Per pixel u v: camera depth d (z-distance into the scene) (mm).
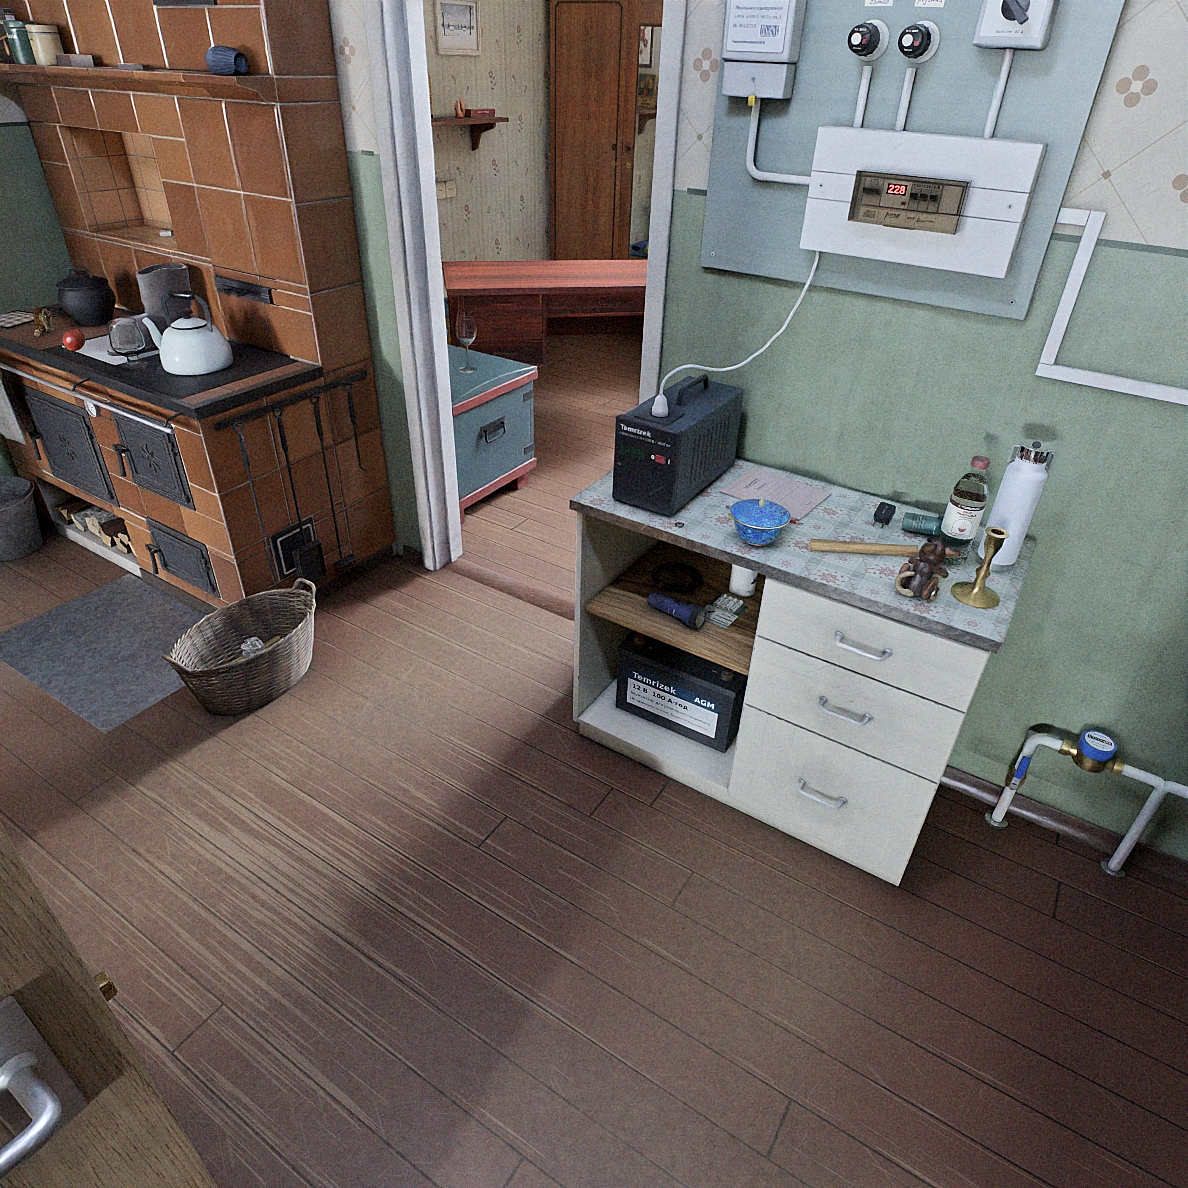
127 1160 650
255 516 2387
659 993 1625
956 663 1452
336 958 1664
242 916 1736
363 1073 1478
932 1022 1593
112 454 2485
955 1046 1554
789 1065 1516
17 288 2832
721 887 1840
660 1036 1553
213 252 2439
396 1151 1374
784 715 1731
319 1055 1501
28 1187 573
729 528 1703
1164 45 1261
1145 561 1627
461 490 3096
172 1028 1532
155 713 2249
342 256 2354
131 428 2321
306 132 2126
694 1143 1400
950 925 1776
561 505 3369
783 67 1502
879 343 1713
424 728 2238
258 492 2369
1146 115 1312
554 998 1609
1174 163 1321
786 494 1836
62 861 1834
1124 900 1843
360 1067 1486
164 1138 678
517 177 4876
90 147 2674
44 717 2220
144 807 1973
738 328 1869
